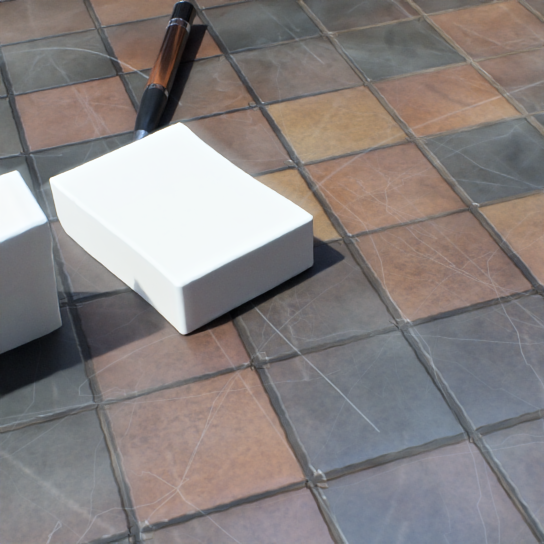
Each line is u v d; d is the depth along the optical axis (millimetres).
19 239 331
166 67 506
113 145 477
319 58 532
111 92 514
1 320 358
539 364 359
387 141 470
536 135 469
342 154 463
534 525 308
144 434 342
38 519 317
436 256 406
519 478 322
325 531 310
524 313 379
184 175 412
